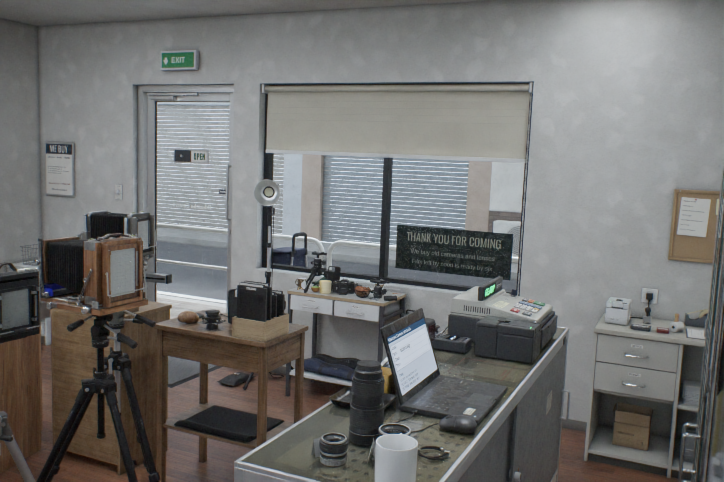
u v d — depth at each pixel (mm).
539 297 4376
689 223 3972
